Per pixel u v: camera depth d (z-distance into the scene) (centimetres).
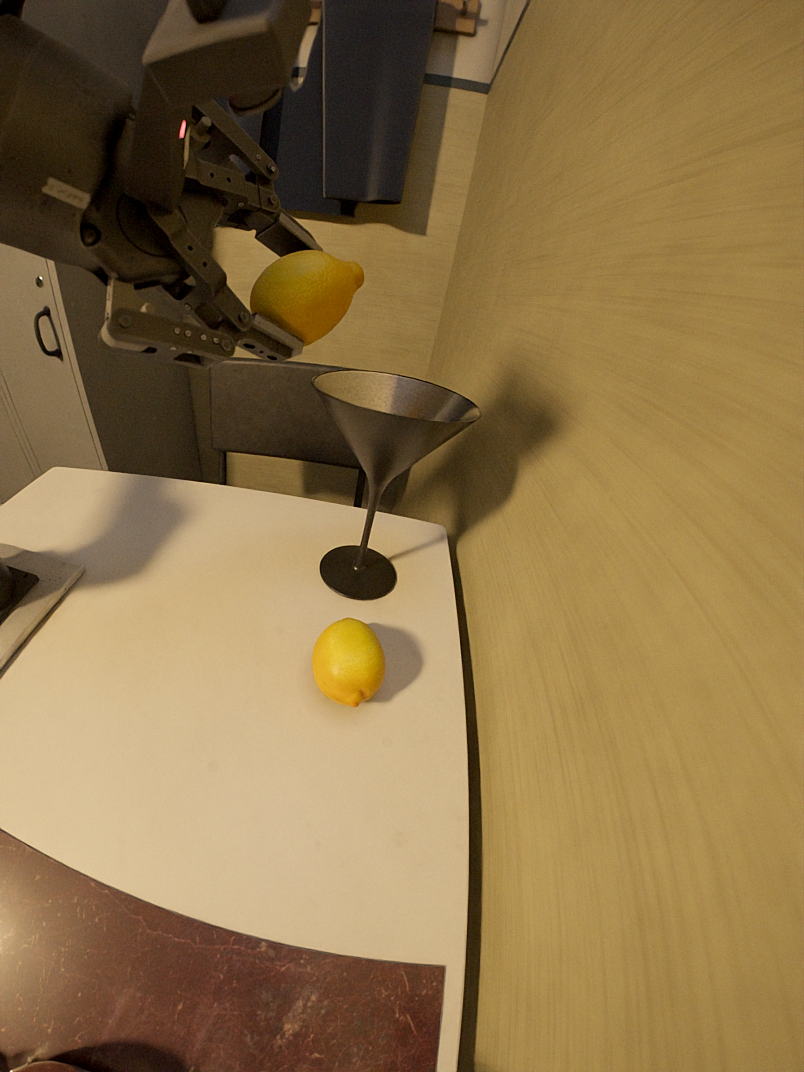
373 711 23.4
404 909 15.0
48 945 11.5
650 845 8.1
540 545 21.0
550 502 20.3
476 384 40.4
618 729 11.4
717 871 5.6
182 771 19.4
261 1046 10.0
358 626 22.6
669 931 6.1
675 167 7.3
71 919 12.6
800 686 5.0
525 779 16.9
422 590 32.2
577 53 10.9
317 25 31.7
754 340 6.3
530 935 11.7
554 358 20.6
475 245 45.9
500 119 31.1
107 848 15.6
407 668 26.1
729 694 7.1
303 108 44.5
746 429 7.0
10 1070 6.4
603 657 13.4
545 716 16.8
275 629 27.6
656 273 10.1
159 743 20.4
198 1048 9.6
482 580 30.4
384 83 36.3
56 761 18.4
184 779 19.1
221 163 11.0
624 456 13.4
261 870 16.1
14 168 5.2
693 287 8.3
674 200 8.0
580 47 10.3
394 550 35.9
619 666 12.2
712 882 5.6
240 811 18.2
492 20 25.8
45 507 36.9
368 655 20.9
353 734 22.2
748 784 5.7
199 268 11.2
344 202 59.6
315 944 13.7
